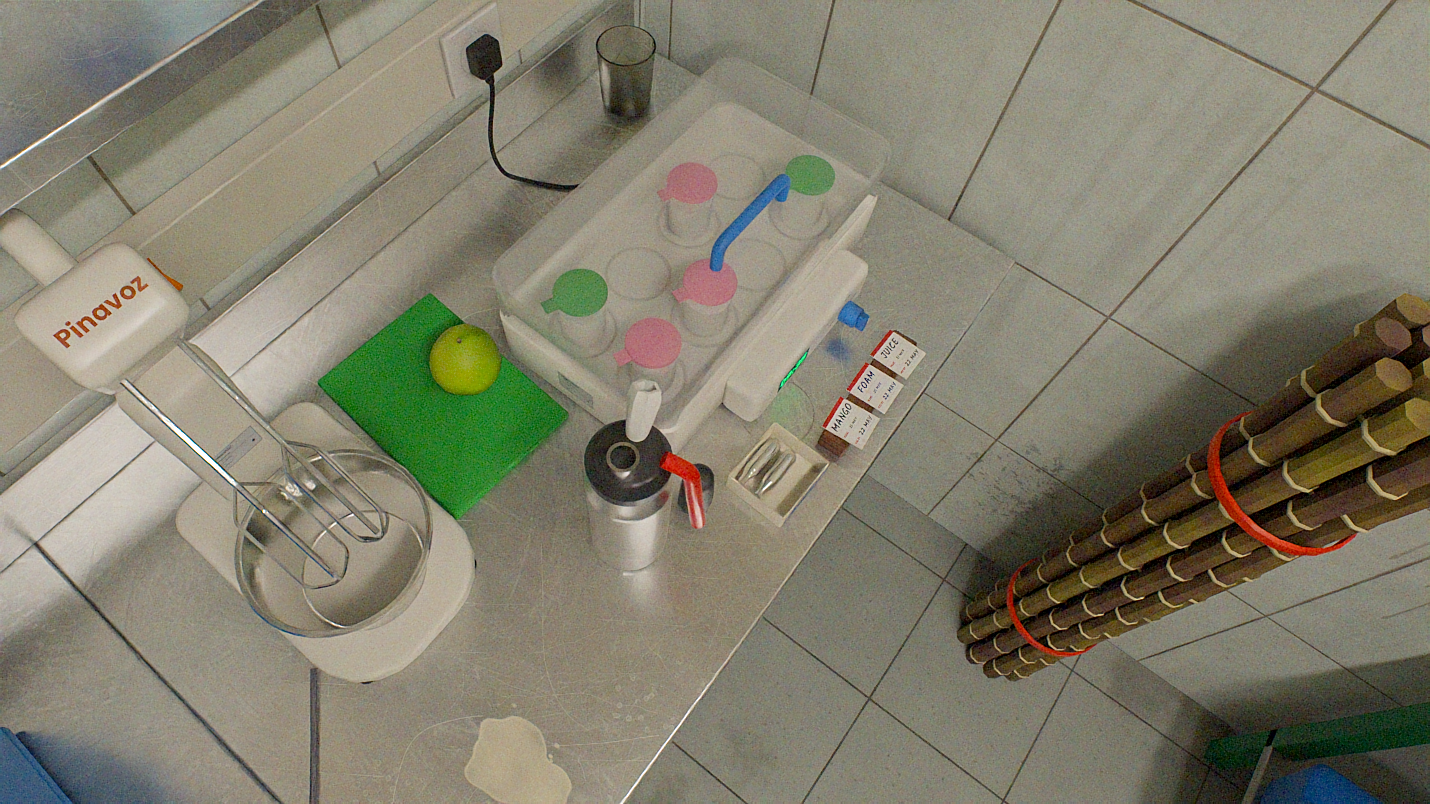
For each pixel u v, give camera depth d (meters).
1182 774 1.594
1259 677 1.467
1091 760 1.602
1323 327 0.933
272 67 0.802
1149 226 0.987
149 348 0.516
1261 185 0.868
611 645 0.843
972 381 1.405
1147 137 0.912
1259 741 1.473
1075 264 1.097
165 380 0.704
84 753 0.777
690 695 0.823
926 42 1.006
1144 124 0.904
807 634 1.700
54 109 0.439
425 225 1.082
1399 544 1.072
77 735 0.784
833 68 1.125
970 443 1.534
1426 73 0.705
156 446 0.926
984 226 1.152
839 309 0.978
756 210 0.863
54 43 0.462
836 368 1.003
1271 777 1.406
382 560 0.842
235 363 0.963
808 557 1.776
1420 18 0.681
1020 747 1.609
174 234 0.772
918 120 1.097
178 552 0.871
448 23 0.903
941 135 1.090
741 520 0.909
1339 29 0.726
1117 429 1.263
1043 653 1.468
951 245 1.096
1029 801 1.564
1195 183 0.913
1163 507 1.055
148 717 0.794
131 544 0.873
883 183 1.144
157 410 0.559
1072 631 1.364
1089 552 1.235
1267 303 0.958
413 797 0.771
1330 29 0.730
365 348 0.980
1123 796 1.573
